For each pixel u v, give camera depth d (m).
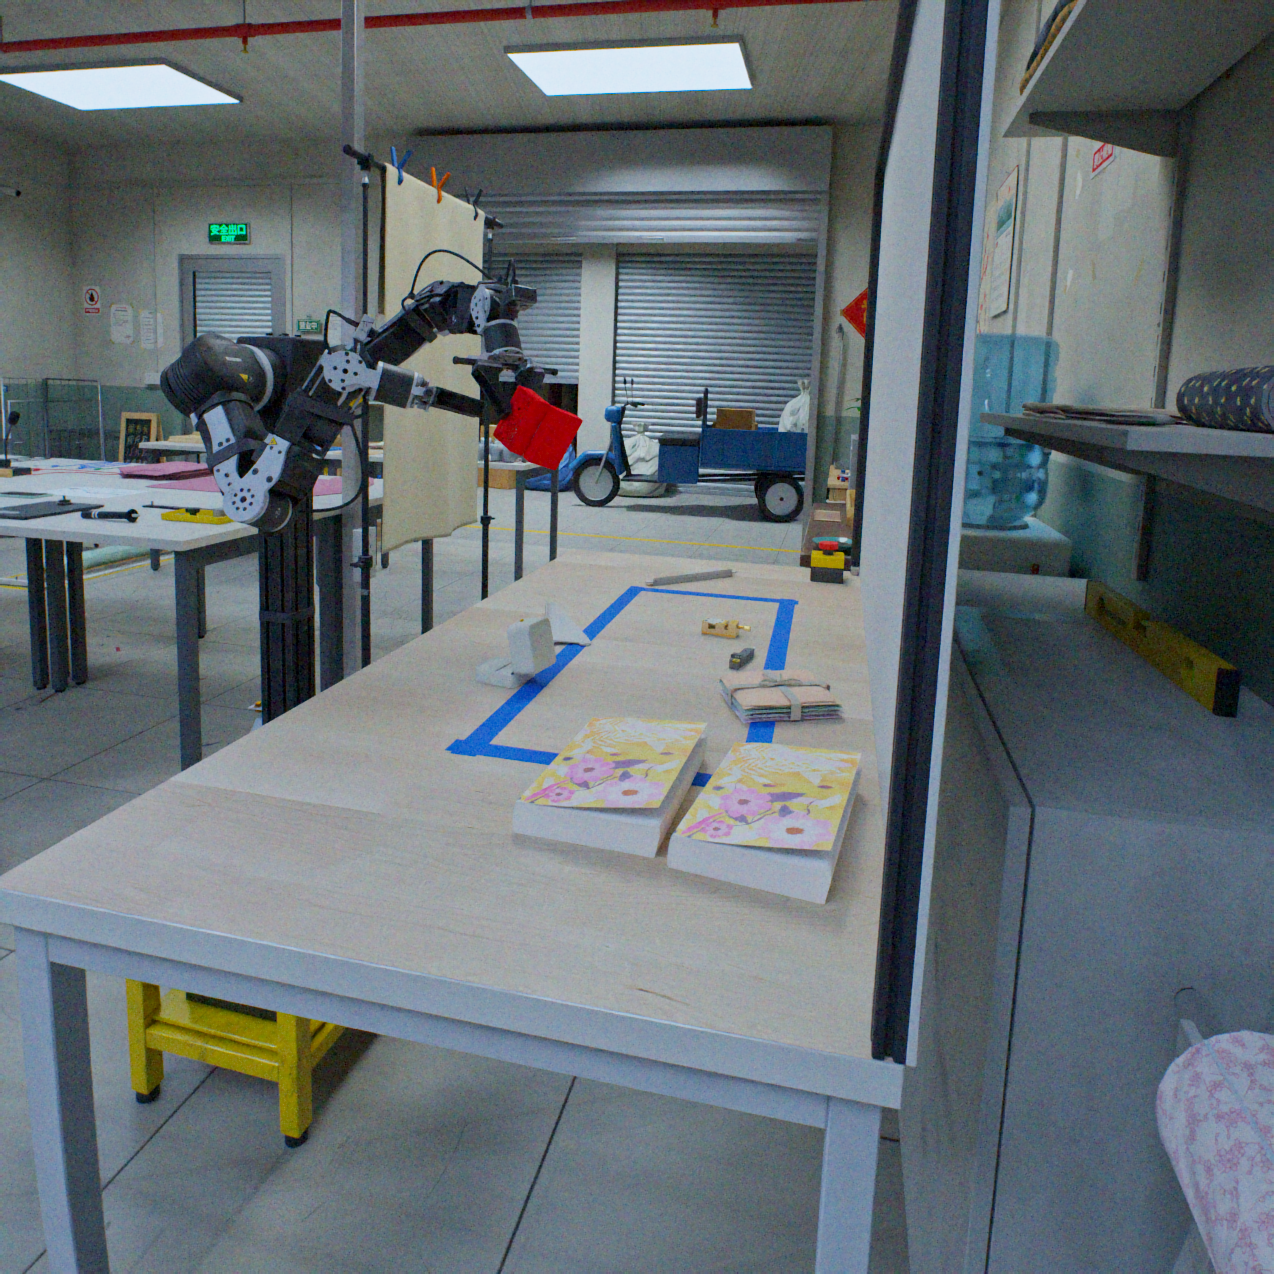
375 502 2.930
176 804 0.742
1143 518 1.336
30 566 2.963
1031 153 2.408
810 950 0.582
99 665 3.298
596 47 4.128
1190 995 0.608
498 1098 1.372
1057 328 2.001
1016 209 2.583
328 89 4.945
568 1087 1.400
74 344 6.615
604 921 0.605
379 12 3.875
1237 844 0.653
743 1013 0.520
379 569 5.160
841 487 4.093
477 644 1.235
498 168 5.544
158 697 3.001
